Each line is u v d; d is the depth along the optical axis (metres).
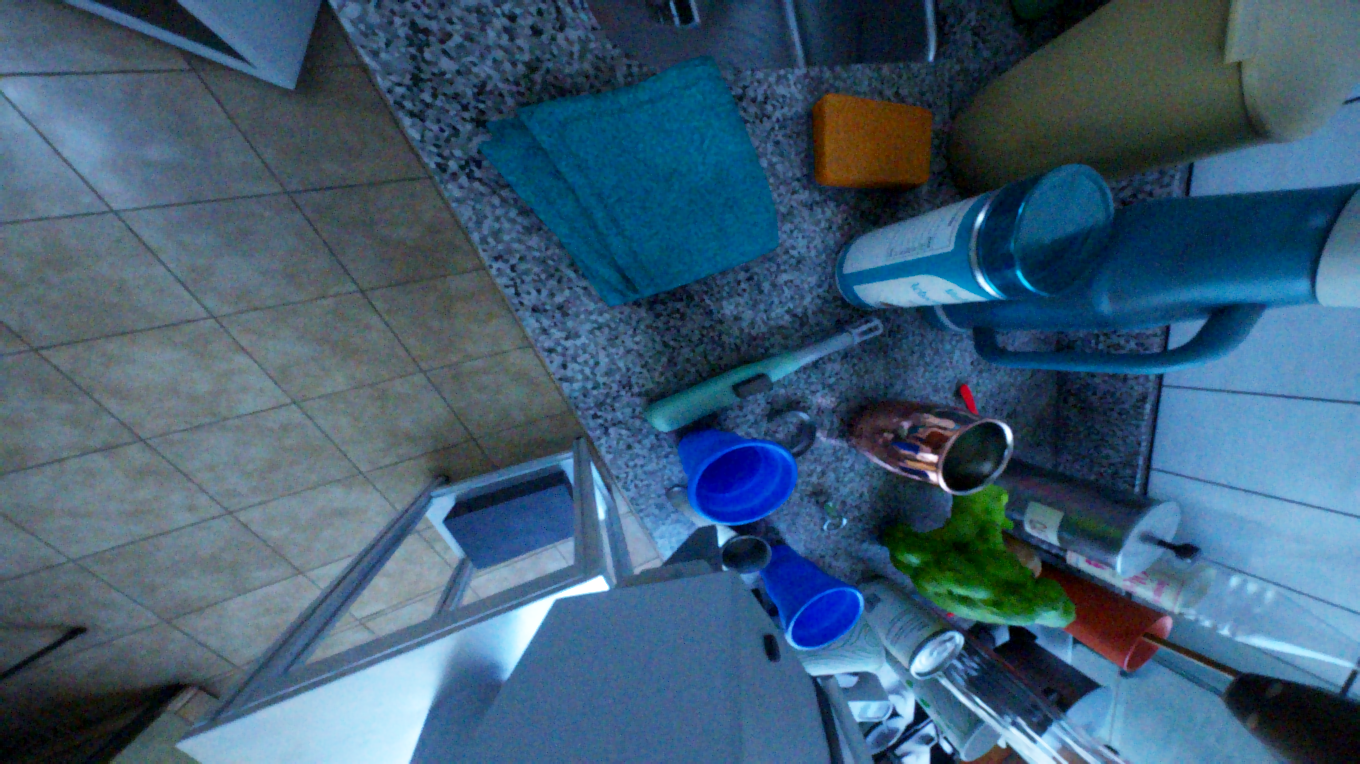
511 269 0.214
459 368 0.969
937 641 0.345
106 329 0.730
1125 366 0.220
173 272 0.745
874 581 0.410
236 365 0.811
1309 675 0.388
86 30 0.636
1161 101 0.199
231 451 0.845
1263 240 0.170
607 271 0.216
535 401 1.059
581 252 0.208
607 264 0.216
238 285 0.781
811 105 0.254
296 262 0.805
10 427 0.717
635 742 0.054
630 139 0.201
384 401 0.927
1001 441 0.281
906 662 0.340
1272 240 0.169
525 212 0.209
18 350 0.697
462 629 0.431
